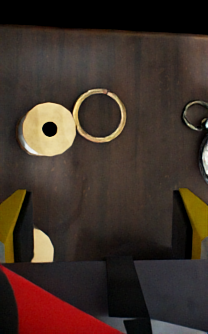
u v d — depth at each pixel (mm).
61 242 344
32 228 199
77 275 126
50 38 344
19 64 339
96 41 352
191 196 194
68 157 346
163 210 362
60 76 346
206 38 373
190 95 369
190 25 574
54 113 302
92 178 350
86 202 348
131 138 357
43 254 299
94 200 350
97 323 53
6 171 335
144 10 512
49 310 51
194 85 370
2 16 528
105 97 353
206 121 363
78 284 122
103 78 353
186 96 369
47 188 342
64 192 345
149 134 361
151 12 519
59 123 303
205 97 372
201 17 541
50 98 344
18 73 338
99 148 351
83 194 348
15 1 477
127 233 355
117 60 356
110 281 107
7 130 336
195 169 369
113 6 497
